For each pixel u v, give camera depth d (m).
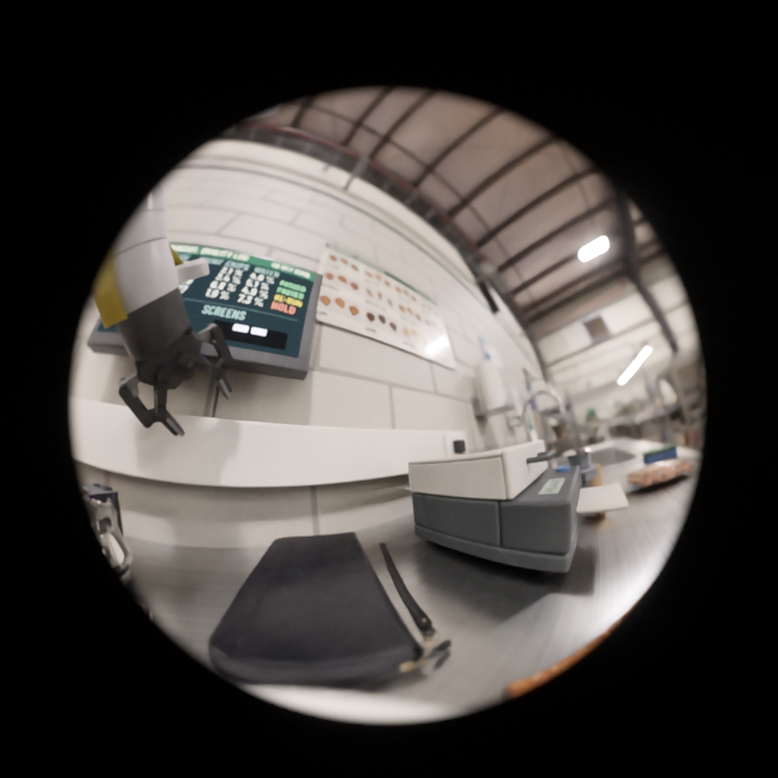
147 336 0.069
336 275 0.493
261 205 0.390
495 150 1.582
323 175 0.815
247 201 0.352
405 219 1.366
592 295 4.863
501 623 0.065
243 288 0.237
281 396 0.318
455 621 0.081
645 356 3.038
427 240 1.441
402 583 0.143
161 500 0.138
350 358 0.442
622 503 0.076
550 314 6.929
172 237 0.179
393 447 0.373
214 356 0.193
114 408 0.090
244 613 0.059
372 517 0.349
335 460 0.294
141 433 0.120
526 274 5.453
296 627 0.061
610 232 2.052
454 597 0.111
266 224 0.387
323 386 0.378
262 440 0.235
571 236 3.188
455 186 3.025
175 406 0.192
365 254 0.649
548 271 5.025
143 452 0.116
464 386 0.759
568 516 0.096
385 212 1.105
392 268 0.737
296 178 0.587
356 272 0.556
